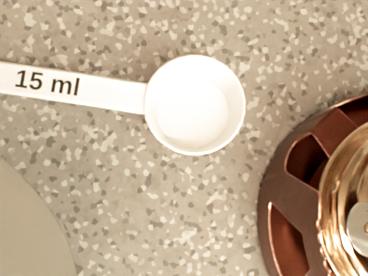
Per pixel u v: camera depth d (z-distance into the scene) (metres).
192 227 0.306
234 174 0.312
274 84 0.321
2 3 0.300
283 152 0.301
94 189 0.299
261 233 0.301
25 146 0.295
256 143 0.316
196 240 0.305
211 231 0.307
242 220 0.311
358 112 0.326
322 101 0.325
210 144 0.302
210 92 0.308
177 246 0.303
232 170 0.312
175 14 0.315
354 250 0.271
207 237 0.306
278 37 0.324
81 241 0.295
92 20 0.307
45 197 0.294
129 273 0.298
